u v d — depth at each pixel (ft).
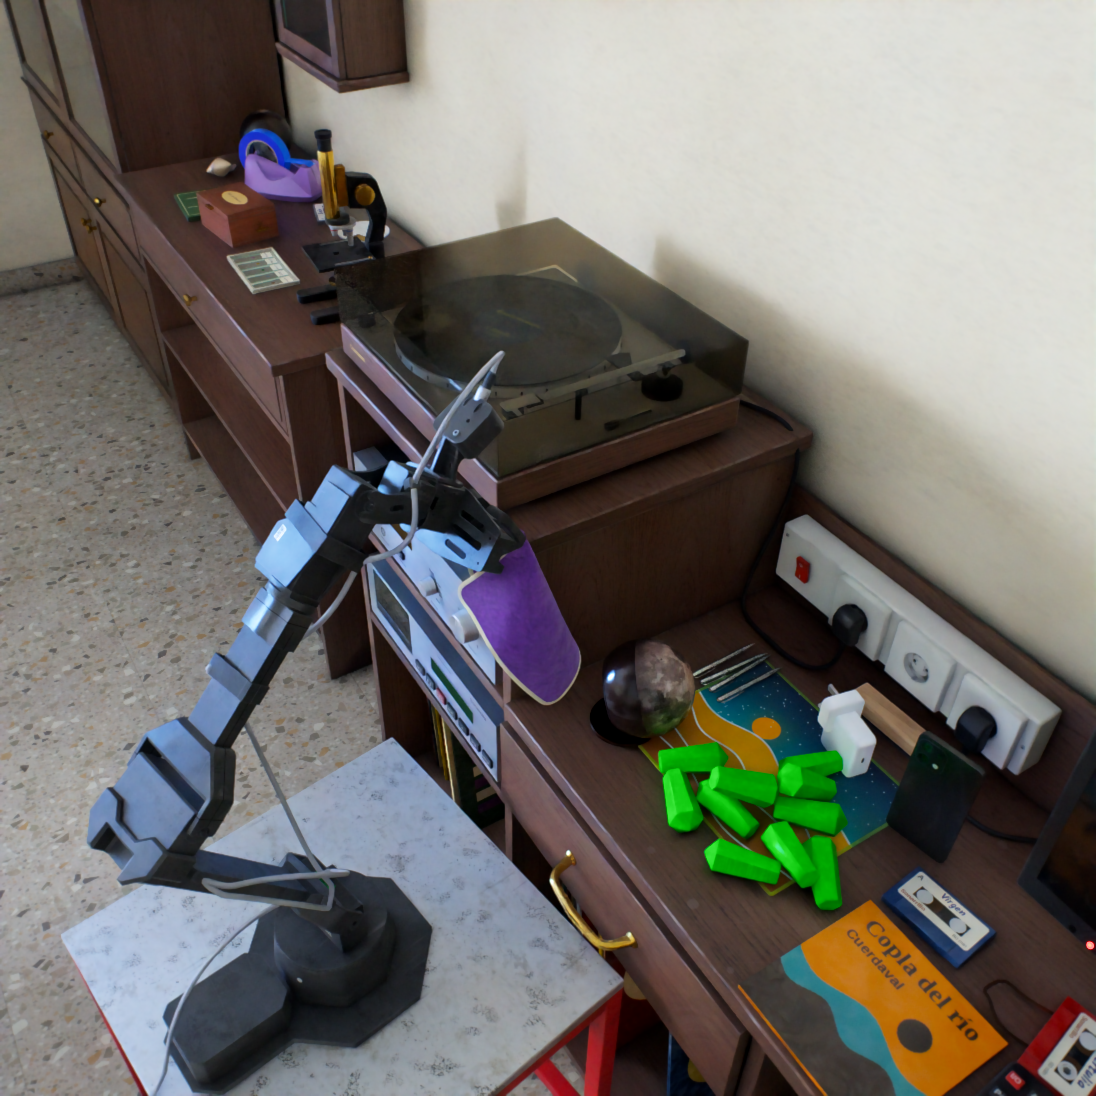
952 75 3.464
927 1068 3.310
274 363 6.062
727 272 4.745
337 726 7.427
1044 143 3.271
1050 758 3.981
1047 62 3.178
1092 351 3.363
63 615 8.241
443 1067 3.741
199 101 8.382
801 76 4.008
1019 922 3.721
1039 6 3.143
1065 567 3.720
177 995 3.927
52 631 8.105
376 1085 3.690
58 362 11.166
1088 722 3.775
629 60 4.841
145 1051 3.768
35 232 12.138
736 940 3.653
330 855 4.395
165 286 8.816
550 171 5.713
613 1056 4.370
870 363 4.190
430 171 6.946
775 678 4.591
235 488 8.870
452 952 4.073
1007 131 3.363
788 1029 3.398
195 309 7.499
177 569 8.674
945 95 3.510
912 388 4.048
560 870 4.246
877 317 4.080
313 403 6.368
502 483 3.915
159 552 8.834
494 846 4.440
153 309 9.142
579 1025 3.934
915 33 3.529
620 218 5.306
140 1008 3.888
